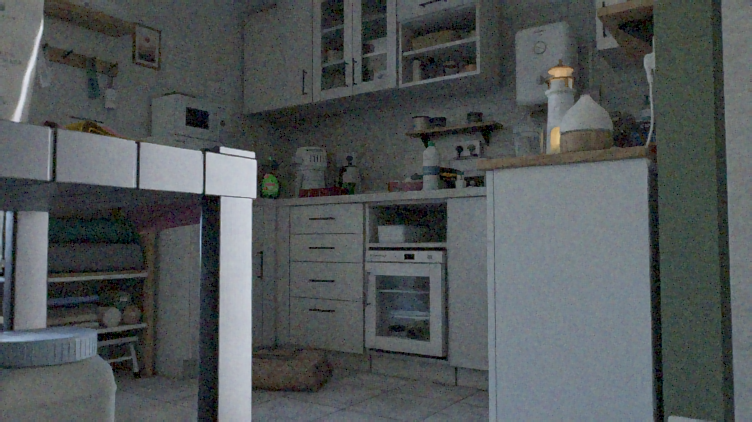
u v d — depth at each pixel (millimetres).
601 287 1194
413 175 3207
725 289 1029
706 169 1045
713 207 1037
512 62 3095
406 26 3197
